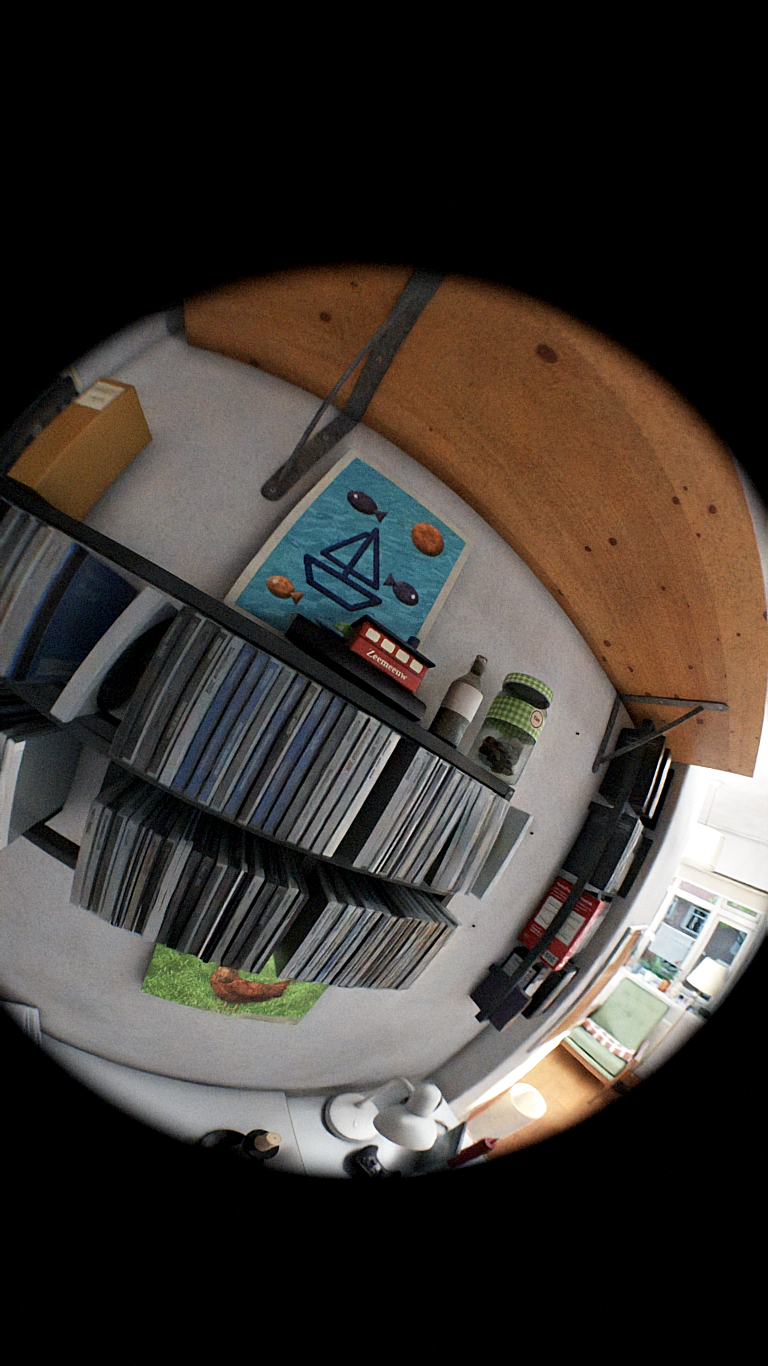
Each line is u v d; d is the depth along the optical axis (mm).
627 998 1410
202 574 304
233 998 352
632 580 328
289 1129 314
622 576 337
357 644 279
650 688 500
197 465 275
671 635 349
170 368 216
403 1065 579
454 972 541
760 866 1102
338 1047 471
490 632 445
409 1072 604
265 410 286
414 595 355
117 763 225
